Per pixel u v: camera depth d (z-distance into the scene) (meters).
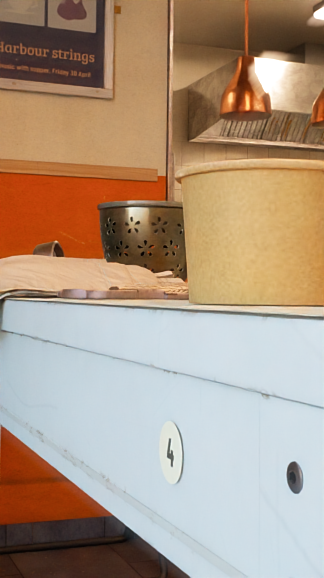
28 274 0.687
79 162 2.578
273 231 0.366
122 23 2.627
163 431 0.352
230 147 7.179
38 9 2.525
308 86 6.350
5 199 2.499
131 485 0.393
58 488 2.554
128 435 0.397
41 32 2.528
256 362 0.266
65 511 2.561
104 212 0.933
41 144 2.537
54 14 2.542
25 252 2.520
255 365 0.267
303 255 0.368
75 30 2.564
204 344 0.303
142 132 2.649
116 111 2.619
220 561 0.301
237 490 0.291
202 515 0.318
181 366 0.323
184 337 0.320
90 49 2.581
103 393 0.435
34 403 0.581
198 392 0.322
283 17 6.337
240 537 0.288
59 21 2.547
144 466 0.377
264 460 0.267
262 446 0.268
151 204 0.901
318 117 2.996
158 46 2.668
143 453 0.378
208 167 0.373
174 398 0.345
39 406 0.567
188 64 7.045
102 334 0.417
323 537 0.235
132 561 2.408
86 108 2.586
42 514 2.537
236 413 0.292
